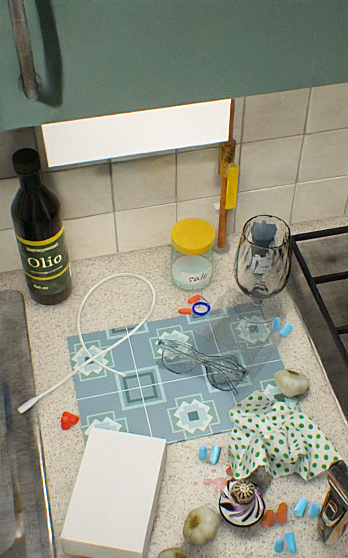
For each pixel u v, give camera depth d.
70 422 1.064
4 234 1.196
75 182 1.151
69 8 0.587
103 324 1.186
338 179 1.282
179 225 1.184
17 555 0.943
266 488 1.007
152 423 1.067
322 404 1.093
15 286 1.237
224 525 0.973
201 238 1.166
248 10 0.625
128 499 0.942
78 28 0.601
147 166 1.161
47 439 1.053
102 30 0.607
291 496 1.000
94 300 1.218
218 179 1.216
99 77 0.639
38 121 0.658
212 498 0.997
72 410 1.084
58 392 1.103
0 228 1.185
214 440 1.054
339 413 1.083
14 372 1.123
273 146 1.191
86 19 0.597
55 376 1.122
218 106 0.907
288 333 1.177
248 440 1.048
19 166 1.013
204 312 1.198
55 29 0.597
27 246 1.106
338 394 1.097
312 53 0.672
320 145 1.213
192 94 0.675
